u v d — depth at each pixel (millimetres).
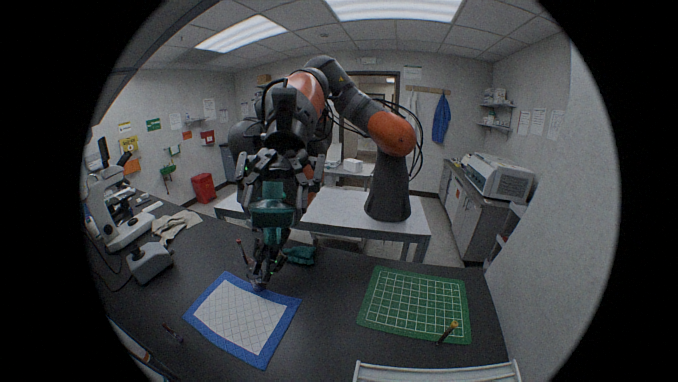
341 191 1110
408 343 341
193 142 2591
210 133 2821
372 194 848
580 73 170
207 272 492
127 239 497
